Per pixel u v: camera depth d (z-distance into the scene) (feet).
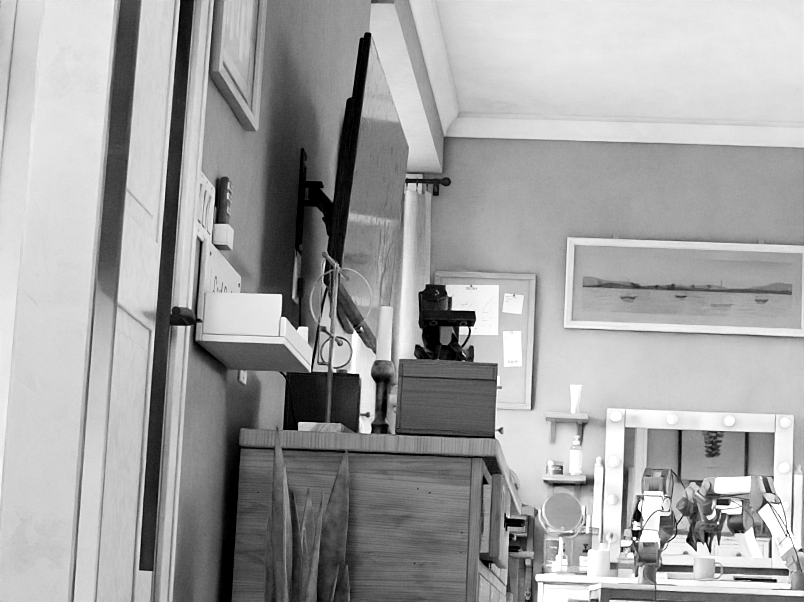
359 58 13.876
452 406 12.471
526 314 25.893
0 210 7.703
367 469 12.458
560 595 23.660
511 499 15.543
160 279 3.291
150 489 3.226
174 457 10.751
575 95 25.200
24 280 2.647
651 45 22.993
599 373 25.700
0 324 7.619
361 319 14.933
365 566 12.348
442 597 12.273
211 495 12.080
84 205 2.675
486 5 21.897
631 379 25.651
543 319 25.891
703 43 22.807
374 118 14.487
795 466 25.081
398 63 21.526
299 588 11.467
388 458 12.459
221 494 12.412
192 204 11.017
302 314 15.658
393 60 21.426
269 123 13.771
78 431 2.622
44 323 2.641
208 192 11.498
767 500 23.044
